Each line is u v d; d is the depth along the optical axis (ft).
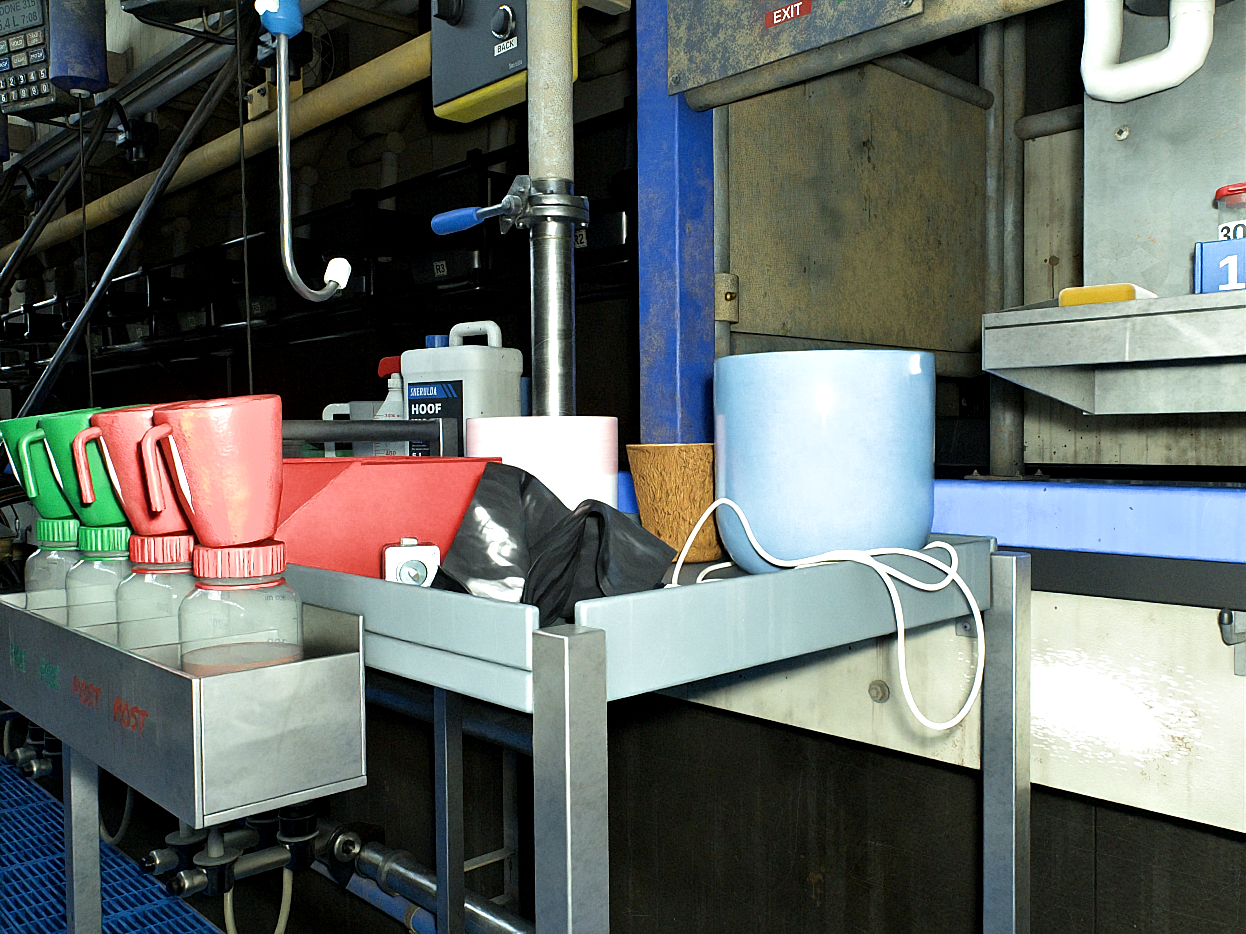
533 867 5.864
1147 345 2.149
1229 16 2.557
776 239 4.793
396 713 6.856
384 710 6.963
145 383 23.415
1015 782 2.480
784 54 3.751
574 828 1.546
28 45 7.434
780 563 2.234
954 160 5.841
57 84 7.133
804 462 2.327
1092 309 2.226
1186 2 2.408
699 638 1.808
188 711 1.734
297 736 1.845
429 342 5.978
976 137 6.001
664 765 5.100
